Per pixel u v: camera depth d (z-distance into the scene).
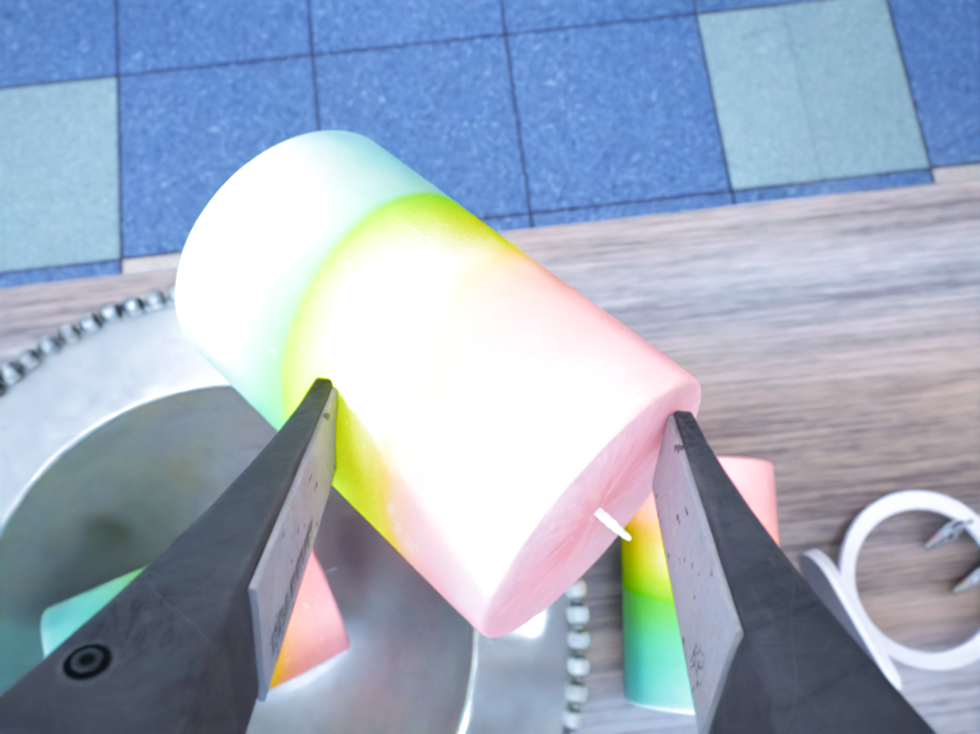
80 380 0.318
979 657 0.369
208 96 1.282
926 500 0.386
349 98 1.280
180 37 1.305
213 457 0.372
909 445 0.403
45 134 1.269
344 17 1.312
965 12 1.308
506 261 0.165
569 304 0.159
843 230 0.429
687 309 0.419
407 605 0.369
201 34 1.306
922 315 0.418
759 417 0.407
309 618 0.317
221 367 0.184
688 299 0.421
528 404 0.141
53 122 1.273
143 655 0.095
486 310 0.152
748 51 1.295
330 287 0.159
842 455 0.402
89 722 0.087
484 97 1.279
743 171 1.249
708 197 1.239
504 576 0.140
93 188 1.248
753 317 0.418
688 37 1.301
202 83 1.287
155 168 1.255
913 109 1.271
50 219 1.237
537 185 1.245
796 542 0.393
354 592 0.381
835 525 0.395
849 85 1.280
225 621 0.102
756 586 0.115
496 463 0.139
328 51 1.299
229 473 0.378
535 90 1.281
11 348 0.417
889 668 0.356
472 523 0.141
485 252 0.165
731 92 1.279
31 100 1.282
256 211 0.170
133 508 0.365
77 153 1.261
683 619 0.133
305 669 0.330
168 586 0.105
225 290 0.171
